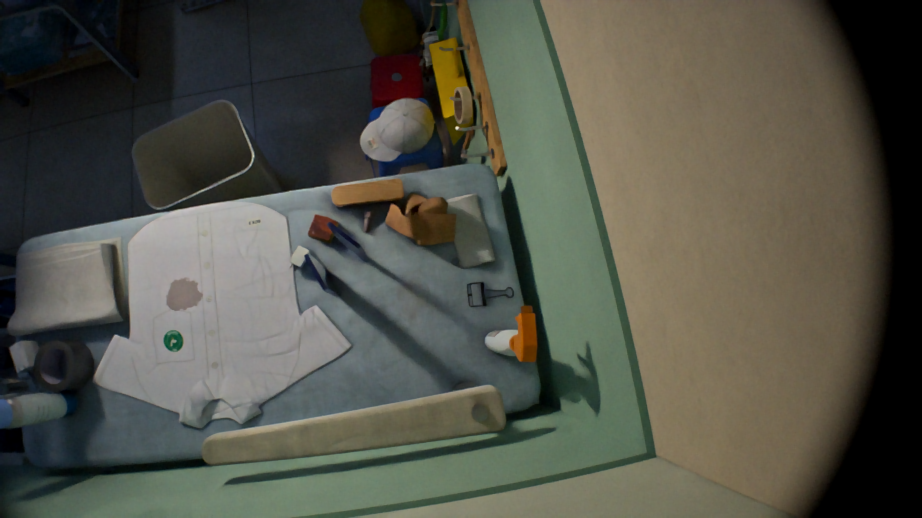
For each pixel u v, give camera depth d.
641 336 0.542
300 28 2.023
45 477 0.852
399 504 0.543
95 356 0.901
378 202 0.966
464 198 0.959
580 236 0.684
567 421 0.805
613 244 0.583
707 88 0.358
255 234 0.950
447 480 0.605
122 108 1.952
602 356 0.666
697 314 0.423
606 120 0.546
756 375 0.346
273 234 0.949
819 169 0.259
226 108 1.439
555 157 0.732
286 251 0.942
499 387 0.882
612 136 0.539
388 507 0.539
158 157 1.497
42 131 1.938
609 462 0.553
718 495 0.388
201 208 0.962
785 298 0.307
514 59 0.848
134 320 0.915
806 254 0.282
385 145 1.386
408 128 1.318
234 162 1.773
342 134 1.907
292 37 2.014
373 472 0.696
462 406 0.733
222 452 0.720
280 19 2.036
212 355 0.897
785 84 0.275
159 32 2.037
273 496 0.638
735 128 0.334
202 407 0.863
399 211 0.907
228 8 2.057
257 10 2.050
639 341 0.548
